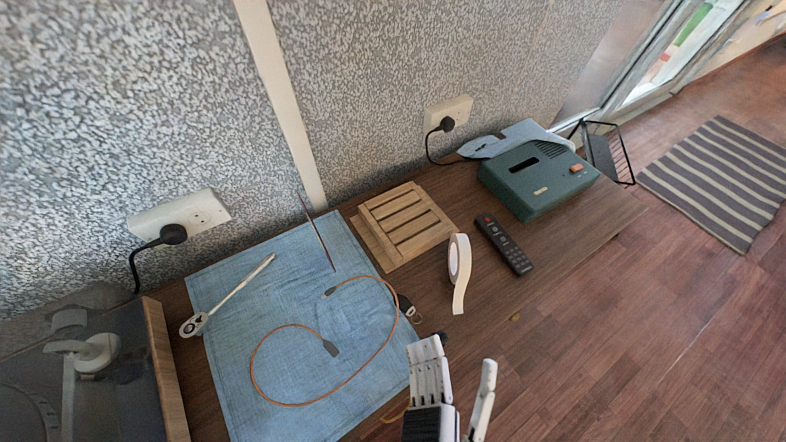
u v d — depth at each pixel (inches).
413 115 25.55
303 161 21.67
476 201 26.87
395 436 33.76
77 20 10.91
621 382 38.38
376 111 22.74
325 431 16.51
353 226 24.54
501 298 21.65
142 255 20.44
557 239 24.96
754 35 81.30
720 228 53.96
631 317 43.51
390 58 19.86
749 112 77.59
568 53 32.47
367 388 17.83
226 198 20.89
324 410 17.07
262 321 19.72
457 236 20.21
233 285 21.02
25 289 17.47
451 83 25.27
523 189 25.10
